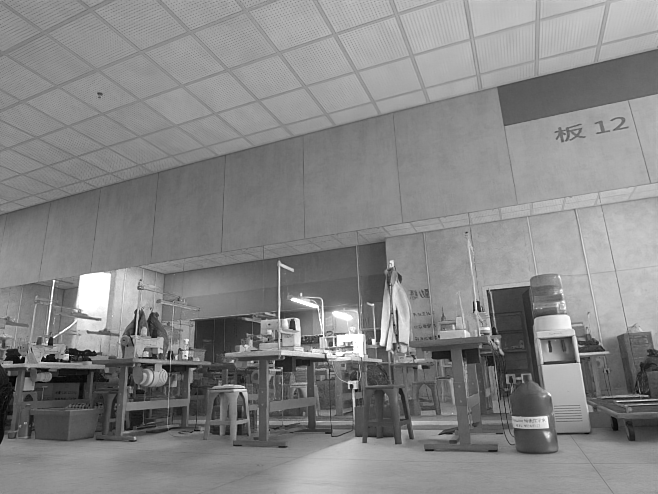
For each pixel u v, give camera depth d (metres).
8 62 4.329
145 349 5.753
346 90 5.028
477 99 5.072
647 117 4.322
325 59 4.522
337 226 5.349
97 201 7.151
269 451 3.357
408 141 5.274
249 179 6.047
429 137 5.182
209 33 4.115
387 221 5.118
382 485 2.164
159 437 4.401
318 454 3.153
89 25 3.940
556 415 3.607
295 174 5.776
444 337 3.462
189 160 6.473
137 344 4.589
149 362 4.386
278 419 5.012
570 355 3.783
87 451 3.511
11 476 2.522
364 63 4.600
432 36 4.251
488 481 2.141
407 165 5.200
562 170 4.516
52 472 2.649
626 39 4.315
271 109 5.332
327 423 4.764
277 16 3.953
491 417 4.194
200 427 4.965
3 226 8.022
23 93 4.812
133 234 6.638
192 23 3.987
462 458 2.775
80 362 5.569
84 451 3.512
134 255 6.520
